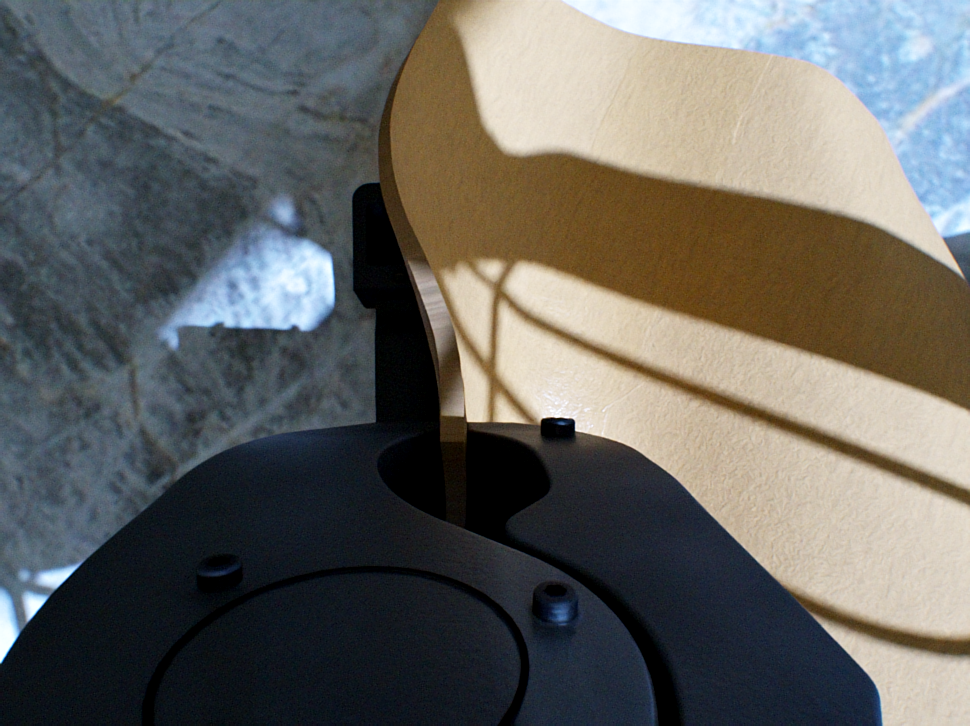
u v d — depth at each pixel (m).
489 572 0.056
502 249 0.216
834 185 0.195
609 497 0.073
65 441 0.219
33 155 0.235
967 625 0.165
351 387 0.222
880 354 0.183
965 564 0.169
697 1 0.244
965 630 0.165
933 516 0.172
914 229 0.198
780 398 0.189
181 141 0.236
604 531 0.065
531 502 0.094
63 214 0.232
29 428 0.220
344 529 0.064
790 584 0.178
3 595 0.211
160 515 0.066
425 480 0.111
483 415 0.195
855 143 0.199
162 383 0.222
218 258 0.229
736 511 0.189
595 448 0.094
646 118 0.226
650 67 0.230
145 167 0.234
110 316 0.226
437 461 0.115
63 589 0.052
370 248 0.207
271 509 0.068
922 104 0.237
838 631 0.171
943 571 0.168
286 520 0.065
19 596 0.211
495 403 0.201
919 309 0.185
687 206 0.214
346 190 0.233
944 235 0.229
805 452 0.183
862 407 0.181
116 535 0.061
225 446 0.218
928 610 0.167
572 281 0.222
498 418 0.201
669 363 0.209
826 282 0.190
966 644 0.164
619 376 0.215
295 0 0.245
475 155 0.215
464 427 0.110
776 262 0.197
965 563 0.169
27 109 0.238
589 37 0.237
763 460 0.188
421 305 0.132
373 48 0.241
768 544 0.183
